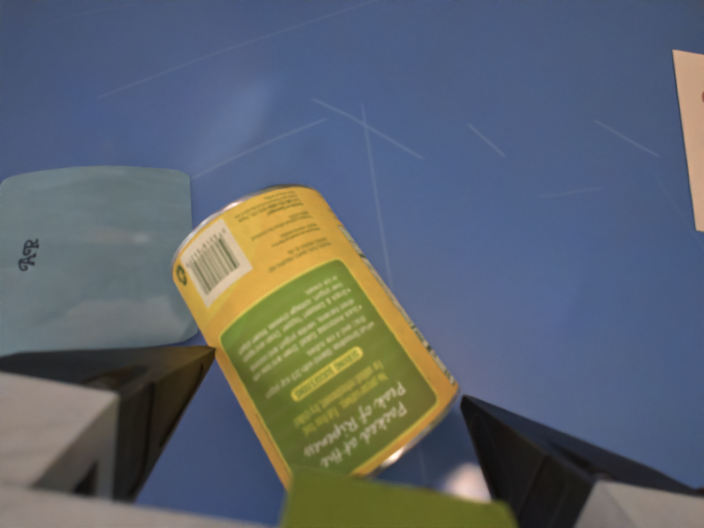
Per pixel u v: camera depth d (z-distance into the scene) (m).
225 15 0.266
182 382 0.100
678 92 0.252
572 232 0.215
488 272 0.206
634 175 0.230
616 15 0.277
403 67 0.254
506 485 0.101
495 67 0.256
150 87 0.243
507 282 0.204
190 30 0.260
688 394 0.186
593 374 0.189
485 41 0.264
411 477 0.171
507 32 0.268
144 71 0.247
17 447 0.051
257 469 0.170
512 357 0.190
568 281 0.205
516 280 0.204
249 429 0.176
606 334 0.196
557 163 0.231
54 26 0.258
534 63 0.259
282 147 0.230
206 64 0.250
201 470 0.169
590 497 0.073
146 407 0.081
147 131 0.231
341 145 0.231
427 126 0.238
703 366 0.191
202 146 0.228
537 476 0.089
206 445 0.173
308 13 0.269
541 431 0.106
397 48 0.260
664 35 0.271
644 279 0.207
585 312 0.199
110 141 0.228
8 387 0.061
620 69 0.259
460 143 0.234
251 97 0.242
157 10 0.266
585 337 0.195
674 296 0.204
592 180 0.228
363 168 0.226
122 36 0.257
